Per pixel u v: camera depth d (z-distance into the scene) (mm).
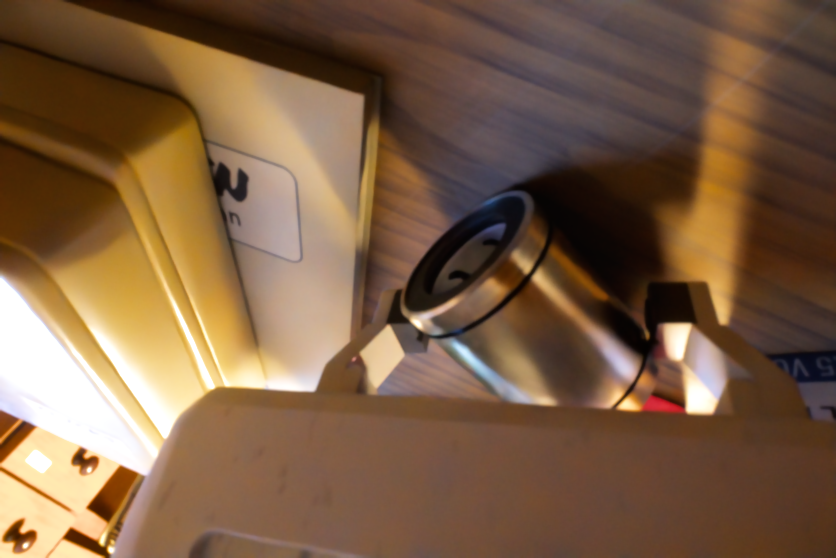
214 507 110
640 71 108
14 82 136
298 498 106
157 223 145
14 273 103
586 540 85
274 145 145
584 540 85
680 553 80
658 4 98
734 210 124
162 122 135
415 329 147
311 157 143
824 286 130
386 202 164
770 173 114
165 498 115
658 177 124
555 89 117
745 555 78
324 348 229
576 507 89
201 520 109
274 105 134
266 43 135
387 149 148
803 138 106
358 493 103
